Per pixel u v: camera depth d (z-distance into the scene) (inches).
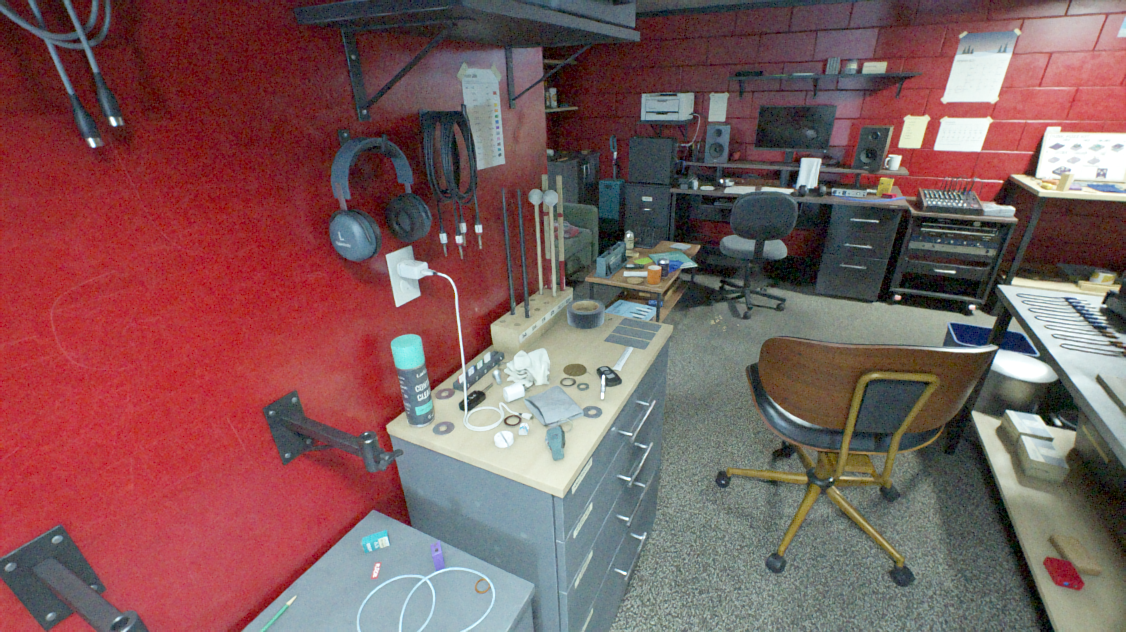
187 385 26.40
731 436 88.28
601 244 185.70
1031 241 139.38
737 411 94.95
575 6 33.06
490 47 43.94
